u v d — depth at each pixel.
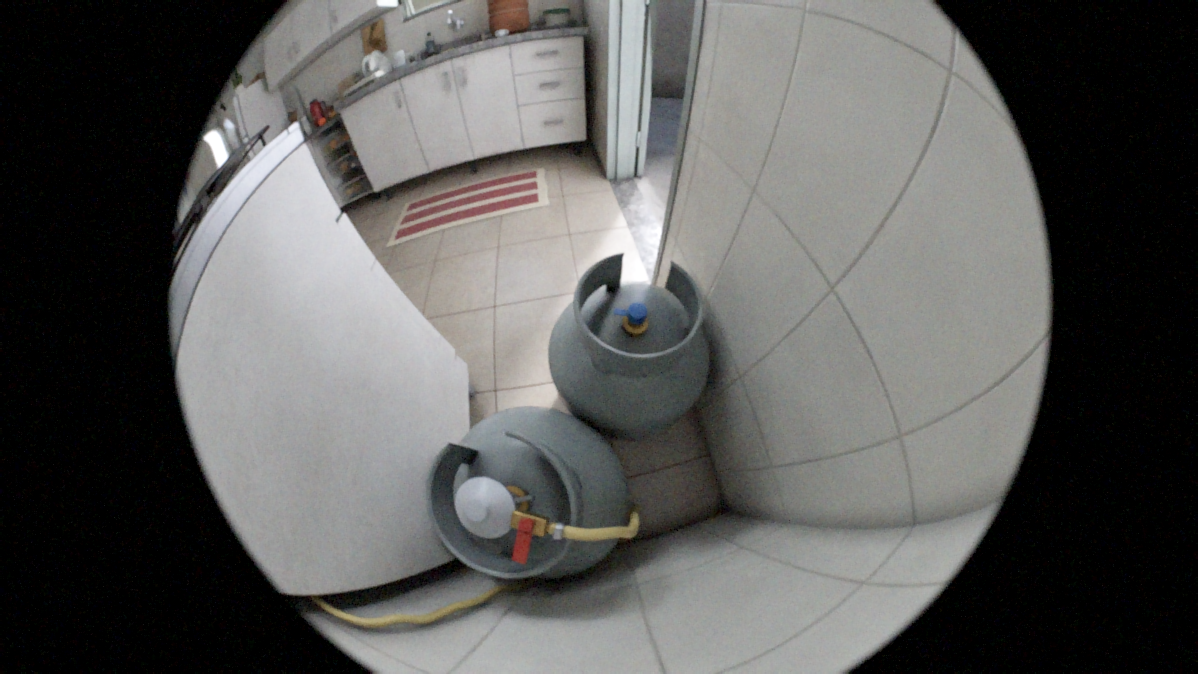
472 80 1.053
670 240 0.768
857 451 0.209
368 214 1.414
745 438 0.494
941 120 0.058
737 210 0.429
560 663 0.083
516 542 0.198
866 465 0.189
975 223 0.060
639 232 1.220
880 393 0.188
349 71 0.818
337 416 0.216
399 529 0.232
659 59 2.370
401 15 0.690
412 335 0.475
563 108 1.355
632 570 0.345
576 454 0.398
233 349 0.065
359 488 0.200
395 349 0.404
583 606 0.221
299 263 0.186
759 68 0.255
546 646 0.114
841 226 0.228
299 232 0.182
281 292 0.152
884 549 0.086
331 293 0.251
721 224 0.491
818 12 0.111
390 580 0.140
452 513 0.278
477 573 0.335
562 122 1.430
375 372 0.330
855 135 0.167
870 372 0.205
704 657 0.071
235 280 0.074
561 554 0.219
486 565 0.214
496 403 0.772
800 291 0.318
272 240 0.133
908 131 0.102
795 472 0.328
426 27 0.878
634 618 0.175
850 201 0.206
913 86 0.069
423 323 0.535
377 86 0.802
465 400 0.667
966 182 0.058
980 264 0.062
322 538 0.086
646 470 0.671
